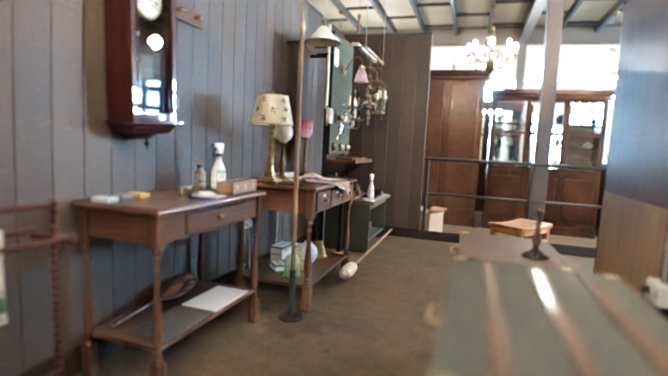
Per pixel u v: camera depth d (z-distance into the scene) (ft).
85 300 5.901
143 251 7.227
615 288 3.733
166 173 7.628
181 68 7.772
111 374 6.117
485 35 26.117
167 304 7.178
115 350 6.758
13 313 5.133
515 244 6.728
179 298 7.480
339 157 11.778
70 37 5.572
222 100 9.131
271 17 10.926
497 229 11.330
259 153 10.934
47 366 5.610
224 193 7.217
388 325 8.377
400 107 16.456
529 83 39.974
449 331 2.691
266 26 10.714
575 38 24.604
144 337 5.942
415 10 22.358
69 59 5.589
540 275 3.953
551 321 2.923
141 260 7.198
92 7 5.852
